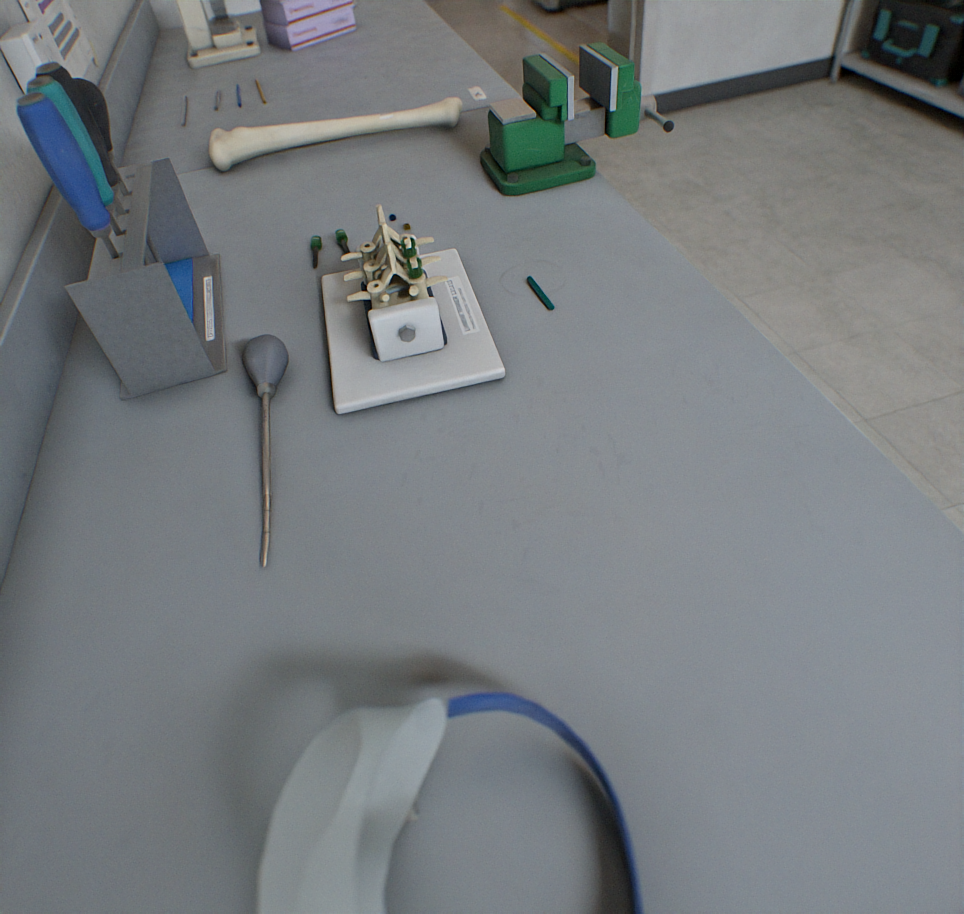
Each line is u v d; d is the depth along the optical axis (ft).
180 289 2.429
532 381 1.899
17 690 1.391
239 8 5.843
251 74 4.318
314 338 2.165
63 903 1.103
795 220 8.068
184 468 1.806
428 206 2.728
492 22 15.621
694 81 10.543
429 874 1.078
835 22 10.487
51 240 2.364
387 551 1.539
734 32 10.189
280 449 1.817
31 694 1.381
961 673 1.207
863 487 1.518
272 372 1.937
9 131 2.401
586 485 1.611
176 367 2.023
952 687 1.192
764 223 8.096
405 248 1.938
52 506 1.760
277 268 2.510
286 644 1.399
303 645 1.393
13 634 1.490
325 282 2.312
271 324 2.250
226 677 1.361
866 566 1.378
